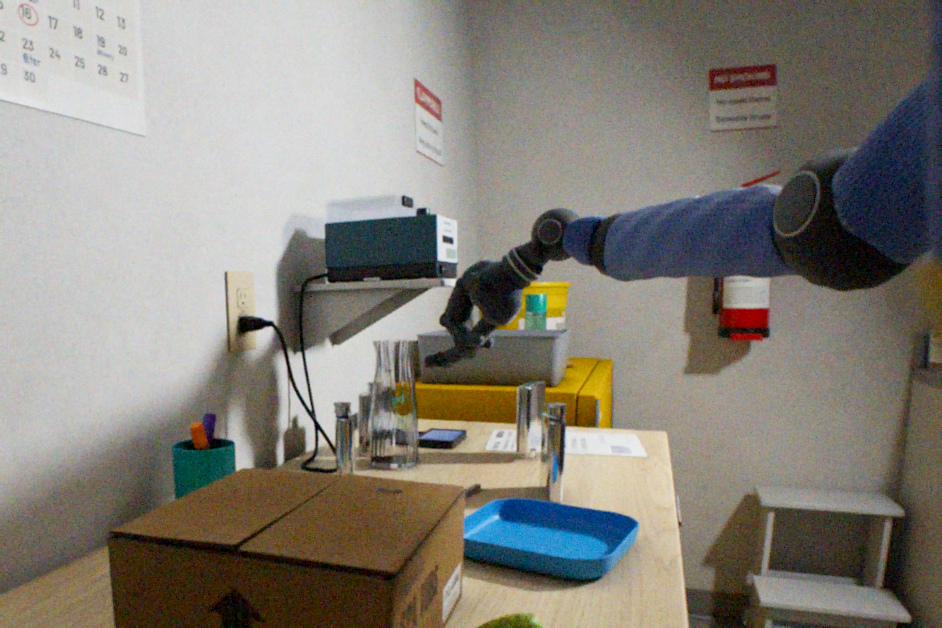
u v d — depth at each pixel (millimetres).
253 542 498
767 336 1986
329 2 1348
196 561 502
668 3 2065
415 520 530
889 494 1965
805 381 2052
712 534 2267
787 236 530
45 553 775
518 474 1061
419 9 1861
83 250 803
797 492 2034
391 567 441
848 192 469
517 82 2356
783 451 2115
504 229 2471
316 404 1370
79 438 814
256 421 1169
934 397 1705
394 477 1082
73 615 641
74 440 807
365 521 533
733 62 2003
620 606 596
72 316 794
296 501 591
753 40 1960
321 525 528
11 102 696
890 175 433
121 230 857
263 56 1132
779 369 2087
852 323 1956
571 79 2264
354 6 1459
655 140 2166
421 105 1884
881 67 1791
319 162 1334
